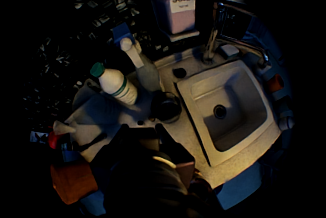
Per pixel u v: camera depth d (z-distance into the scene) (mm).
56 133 379
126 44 98
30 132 246
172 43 282
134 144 73
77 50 165
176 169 71
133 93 302
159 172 53
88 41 162
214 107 421
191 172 74
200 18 194
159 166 59
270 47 835
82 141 380
